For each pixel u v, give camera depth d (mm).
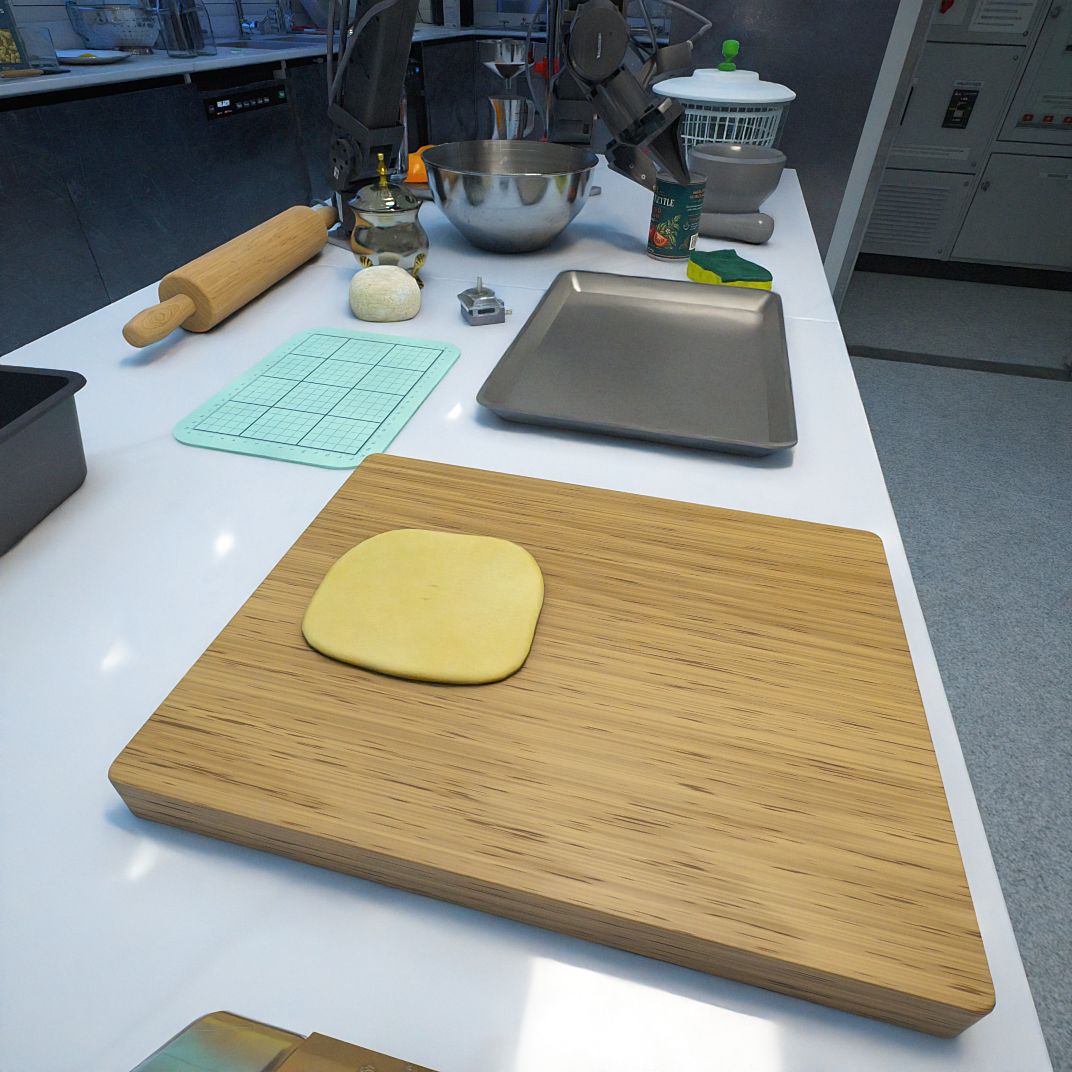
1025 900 1093
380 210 732
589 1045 231
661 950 244
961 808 302
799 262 925
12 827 284
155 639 367
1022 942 1043
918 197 3322
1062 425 2341
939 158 3210
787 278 870
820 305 796
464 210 853
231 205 2507
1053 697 1416
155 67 2043
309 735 288
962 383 2580
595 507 422
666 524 410
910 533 1841
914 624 391
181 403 572
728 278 787
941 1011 221
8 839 280
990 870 281
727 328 731
